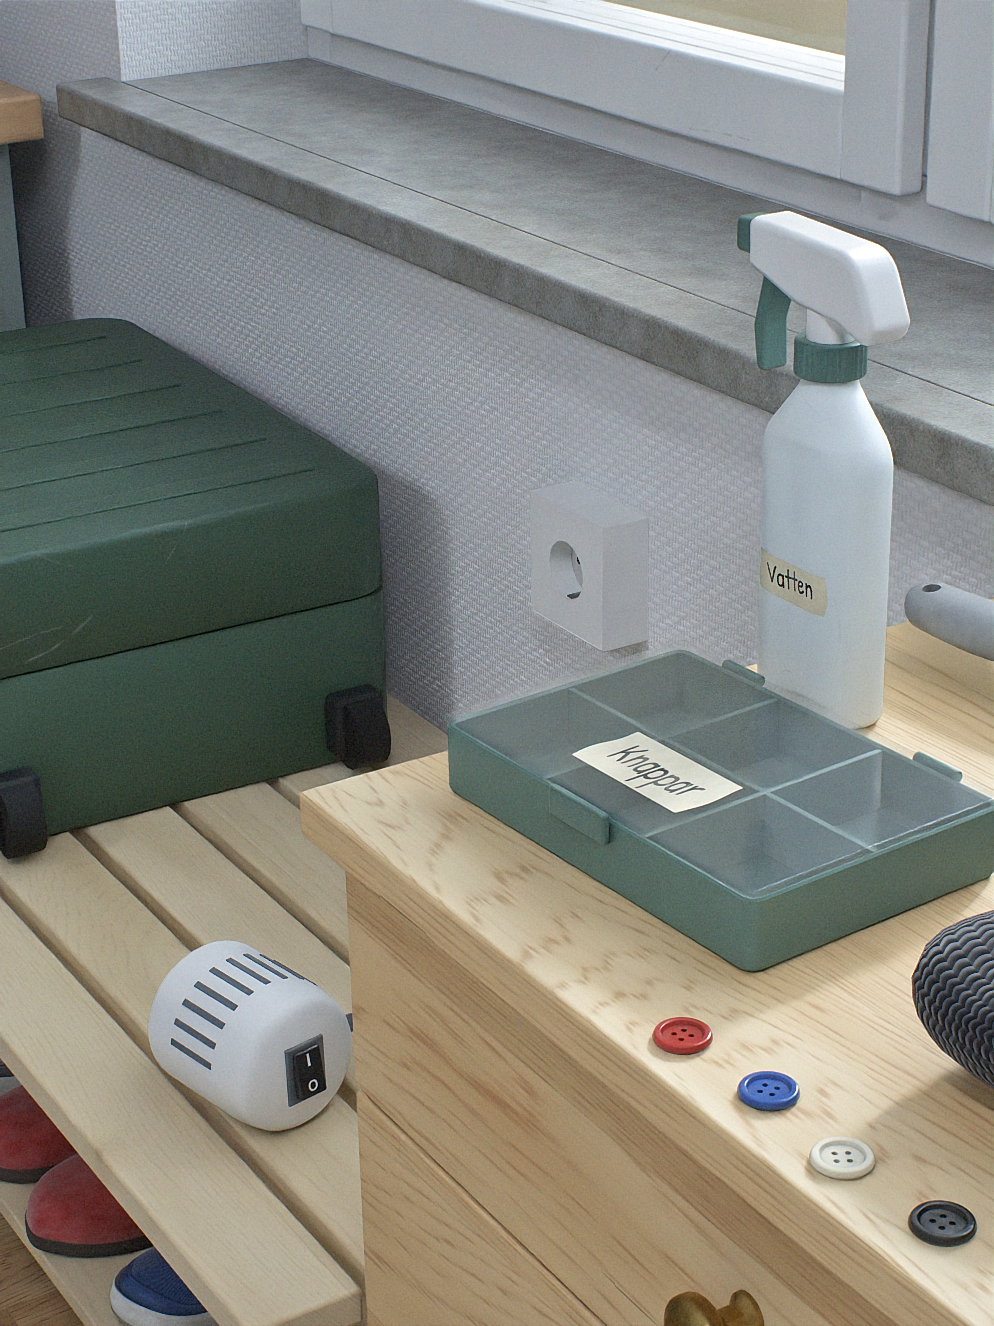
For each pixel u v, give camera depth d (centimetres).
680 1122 87.5
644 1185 95.0
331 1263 131.4
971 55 149.7
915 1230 79.6
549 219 169.8
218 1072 139.1
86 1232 185.6
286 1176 138.6
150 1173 139.0
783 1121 85.7
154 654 174.8
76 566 169.6
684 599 160.8
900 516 140.2
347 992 156.2
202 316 214.9
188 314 217.3
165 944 162.0
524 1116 102.3
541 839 103.8
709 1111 86.3
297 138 195.1
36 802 169.9
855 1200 81.5
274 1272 130.8
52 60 230.5
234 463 183.2
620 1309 98.9
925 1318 77.4
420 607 192.5
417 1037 109.4
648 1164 94.3
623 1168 96.1
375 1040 113.3
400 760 186.1
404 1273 116.5
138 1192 137.5
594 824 99.3
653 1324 96.9
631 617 164.3
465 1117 107.1
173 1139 142.0
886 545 110.7
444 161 186.7
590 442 166.2
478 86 202.8
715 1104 86.7
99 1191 186.3
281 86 214.5
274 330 203.4
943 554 137.8
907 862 97.5
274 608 178.3
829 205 168.1
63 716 173.0
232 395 198.2
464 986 104.3
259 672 179.5
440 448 184.0
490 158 187.3
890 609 142.9
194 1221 134.9
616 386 162.0
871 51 157.3
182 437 188.9
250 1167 142.5
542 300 157.8
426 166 185.3
